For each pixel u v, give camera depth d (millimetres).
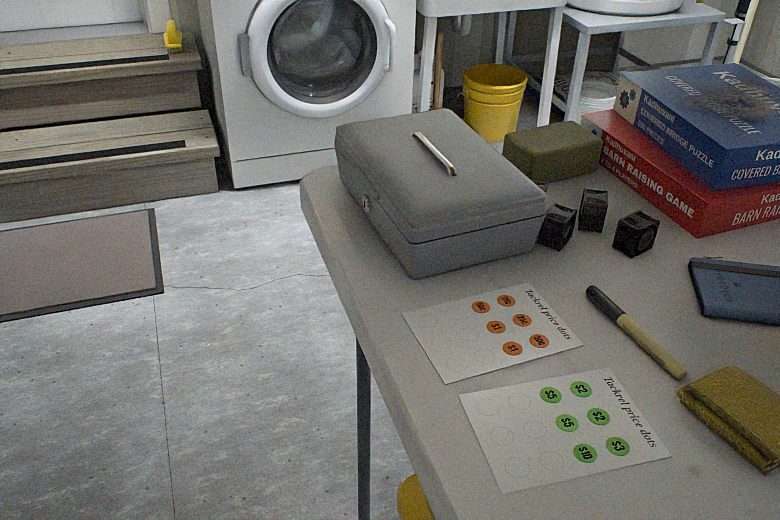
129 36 2503
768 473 560
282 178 2351
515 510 531
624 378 646
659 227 855
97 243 2053
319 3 2470
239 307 1852
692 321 714
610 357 668
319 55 2578
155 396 1593
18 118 2277
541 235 808
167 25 2350
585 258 799
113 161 2127
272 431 1519
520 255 801
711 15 2512
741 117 869
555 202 897
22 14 2459
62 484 1400
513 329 695
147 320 1802
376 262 784
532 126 2788
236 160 2257
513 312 717
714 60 3440
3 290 1869
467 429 594
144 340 1742
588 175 956
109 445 1480
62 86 2265
